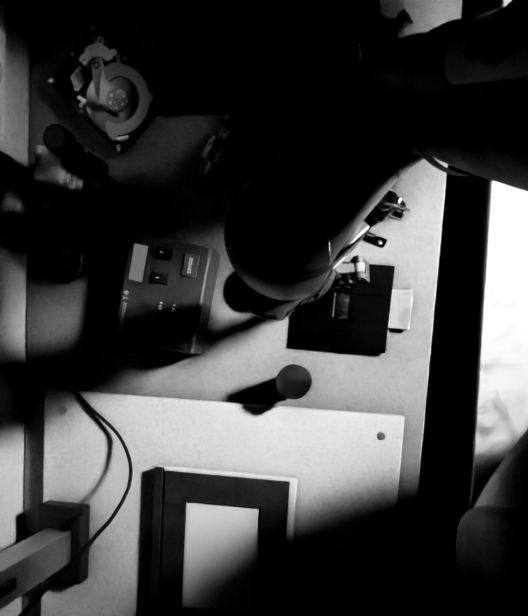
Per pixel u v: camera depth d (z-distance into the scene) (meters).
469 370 1.618
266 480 0.860
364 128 0.431
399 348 0.853
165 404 0.883
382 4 0.809
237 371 0.887
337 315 0.850
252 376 0.885
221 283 0.876
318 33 0.773
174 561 0.891
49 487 0.921
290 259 0.447
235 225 0.448
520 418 0.817
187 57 0.799
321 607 0.885
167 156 0.867
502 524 0.145
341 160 0.436
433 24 0.803
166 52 0.852
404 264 0.840
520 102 0.265
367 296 0.840
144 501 0.903
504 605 0.142
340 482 0.862
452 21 0.361
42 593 0.591
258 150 0.850
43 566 0.817
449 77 0.319
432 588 1.693
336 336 0.851
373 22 0.804
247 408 0.868
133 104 0.845
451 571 1.681
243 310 0.876
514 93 0.268
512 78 0.270
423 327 0.846
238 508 0.873
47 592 0.940
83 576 0.908
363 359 0.861
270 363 0.879
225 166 0.858
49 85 0.879
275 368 0.879
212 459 0.883
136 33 0.855
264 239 0.440
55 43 0.871
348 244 0.499
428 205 0.828
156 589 0.895
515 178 0.300
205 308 0.849
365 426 0.849
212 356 0.889
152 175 0.873
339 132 0.433
